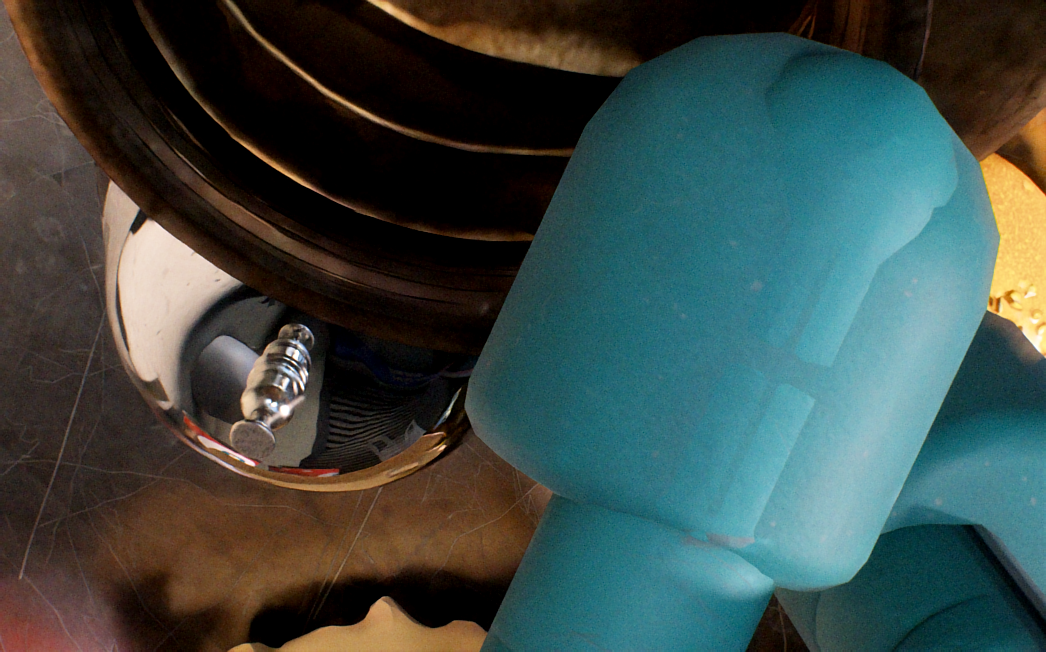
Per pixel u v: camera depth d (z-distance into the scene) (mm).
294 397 421
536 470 149
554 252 151
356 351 420
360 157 330
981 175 153
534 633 148
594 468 147
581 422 147
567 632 147
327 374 423
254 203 319
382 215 323
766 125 146
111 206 442
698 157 146
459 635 503
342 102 339
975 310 152
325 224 321
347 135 333
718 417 146
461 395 429
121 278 430
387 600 510
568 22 402
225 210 319
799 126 145
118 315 433
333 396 425
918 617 169
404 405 425
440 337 322
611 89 398
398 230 322
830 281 145
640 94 151
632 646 147
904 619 170
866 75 147
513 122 397
